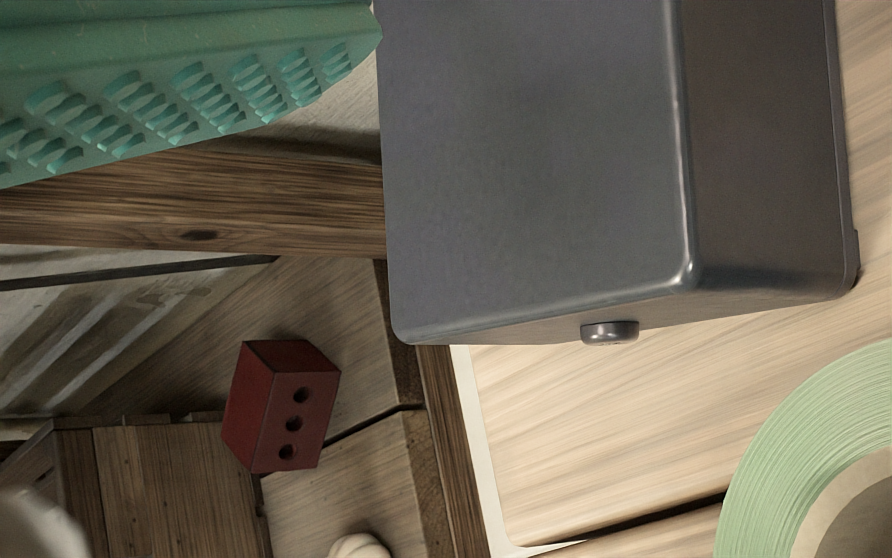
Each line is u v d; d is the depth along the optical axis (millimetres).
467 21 171
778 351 167
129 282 983
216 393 996
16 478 977
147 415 906
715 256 141
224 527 911
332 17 115
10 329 1039
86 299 1002
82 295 991
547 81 158
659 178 143
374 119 780
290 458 859
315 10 113
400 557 796
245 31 100
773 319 168
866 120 156
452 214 174
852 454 136
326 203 753
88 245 702
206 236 722
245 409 850
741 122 146
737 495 149
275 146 791
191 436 920
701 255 140
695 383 179
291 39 106
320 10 114
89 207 664
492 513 675
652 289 144
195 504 904
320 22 112
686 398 180
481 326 170
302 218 740
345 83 727
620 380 191
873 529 145
